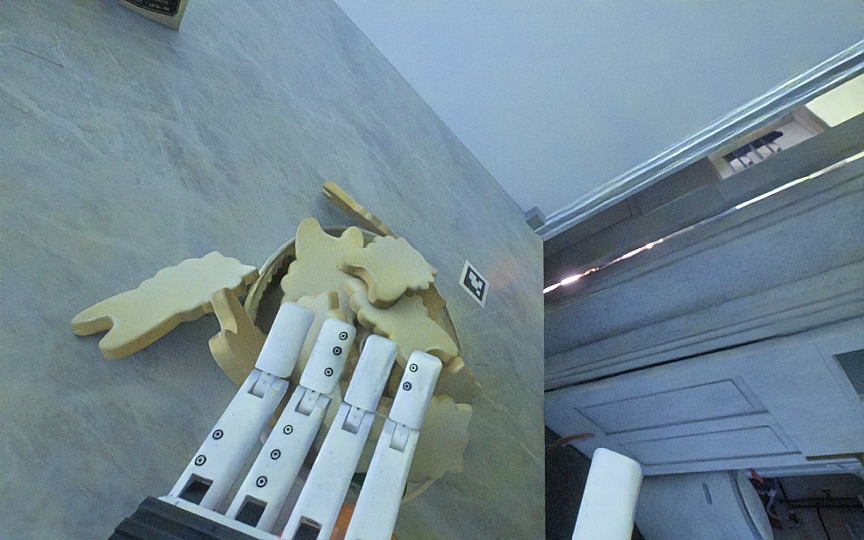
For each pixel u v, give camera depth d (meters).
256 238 0.286
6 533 0.150
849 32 0.438
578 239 1.522
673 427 1.616
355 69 0.499
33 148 0.212
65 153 0.222
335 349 0.152
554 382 1.631
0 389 0.165
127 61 0.275
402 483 0.137
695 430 1.596
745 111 0.496
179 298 0.199
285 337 0.153
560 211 0.672
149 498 0.106
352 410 0.151
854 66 0.439
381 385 0.152
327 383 0.150
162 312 0.189
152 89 0.280
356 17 0.550
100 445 0.179
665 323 1.382
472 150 0.645
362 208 0.319
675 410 1.534
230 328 0.174
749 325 1.190
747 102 0.504
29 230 0.195
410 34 0.548
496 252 0.552
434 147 0.561
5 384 0.167
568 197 0.662
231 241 0.271
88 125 0.238
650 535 1.940
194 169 0.275
